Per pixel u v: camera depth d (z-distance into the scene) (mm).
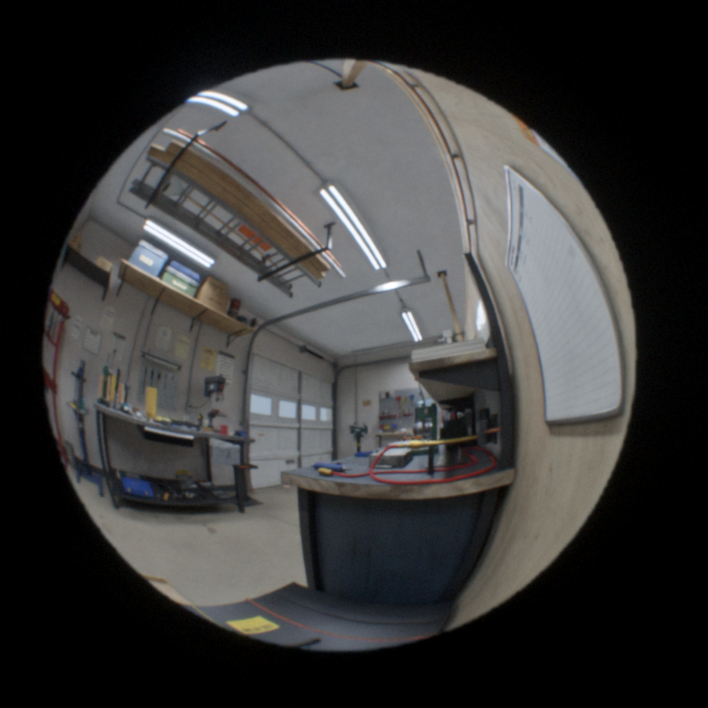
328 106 489
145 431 980
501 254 292
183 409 1980
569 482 60
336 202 1454
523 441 281
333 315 3476
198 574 301
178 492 1180
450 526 353
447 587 209
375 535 440
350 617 146
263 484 2739
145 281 1359
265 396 3255
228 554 706
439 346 543
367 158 1023
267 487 2766
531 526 98
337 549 465
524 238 162
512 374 388
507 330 392
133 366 1409
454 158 214
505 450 326
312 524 521
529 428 258
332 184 1258
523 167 56
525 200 102
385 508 464
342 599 268
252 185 974
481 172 171
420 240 1881
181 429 1307
